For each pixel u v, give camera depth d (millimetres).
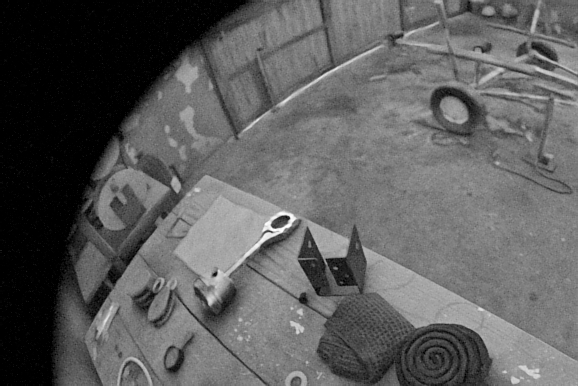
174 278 717
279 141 2248
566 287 1727
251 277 732
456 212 1900
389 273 729
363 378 623
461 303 703
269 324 687
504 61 1758
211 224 804
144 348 665
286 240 769
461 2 3340
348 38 2578
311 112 2398
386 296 709
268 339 674
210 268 660
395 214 1896
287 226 751
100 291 1381
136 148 1522
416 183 1992
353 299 660
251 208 818
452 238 1829
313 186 2008
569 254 1803
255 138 2303
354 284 666
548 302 1693
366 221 1879
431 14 3170
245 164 2162
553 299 1700
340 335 638
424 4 2936
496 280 1735
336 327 649
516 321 1654
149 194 933
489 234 1842
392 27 2906
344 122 2295
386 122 2269
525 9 3007
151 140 1614
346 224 1874
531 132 2224
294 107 2465
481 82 2031
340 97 2476
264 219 797
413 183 1992
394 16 2795
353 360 629
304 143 2209
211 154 2271
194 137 1993
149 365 654
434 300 705
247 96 2153
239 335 678
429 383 475
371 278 725
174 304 710
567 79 2007
